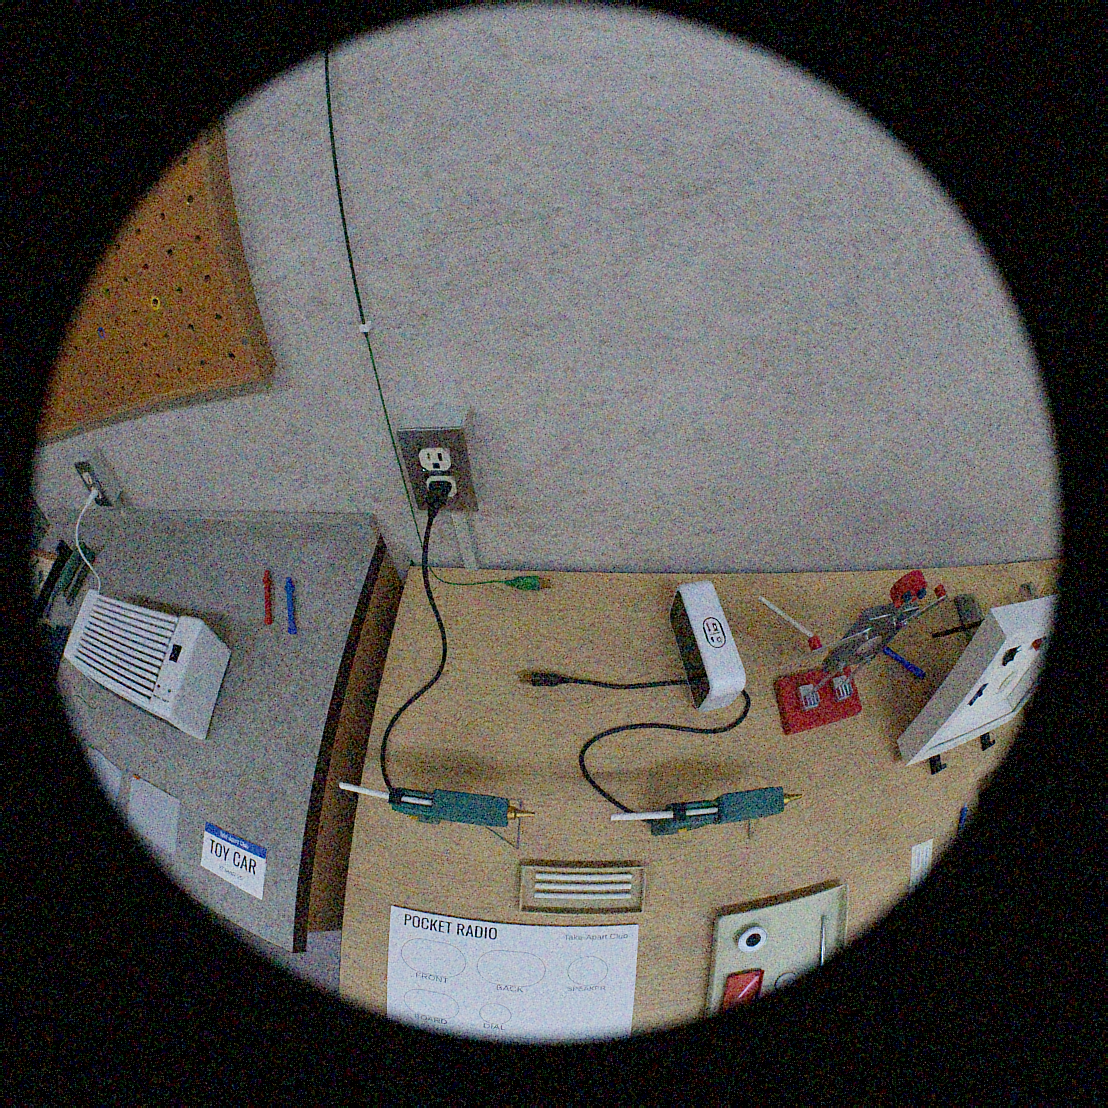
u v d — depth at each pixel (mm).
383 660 657
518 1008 276
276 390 485
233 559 631
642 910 356
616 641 602
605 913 358
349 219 342
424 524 642
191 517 642
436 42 211
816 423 476
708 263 363
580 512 607
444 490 508
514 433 523
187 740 426
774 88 217
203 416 510
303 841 367
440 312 419
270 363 446
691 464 538
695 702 525
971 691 318
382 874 396
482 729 527
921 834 345
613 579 668
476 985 298
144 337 378
